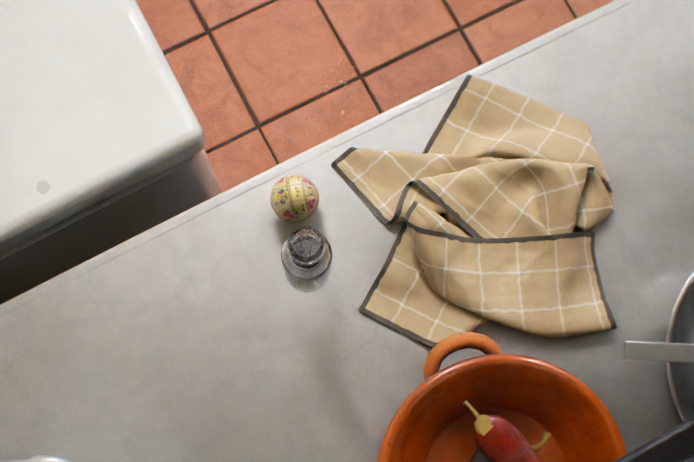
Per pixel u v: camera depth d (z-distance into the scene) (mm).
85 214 1072
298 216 935
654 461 766
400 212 958
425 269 946
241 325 959
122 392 950
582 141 962
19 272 1145
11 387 951
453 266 940
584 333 944
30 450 942
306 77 1911
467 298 942
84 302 963
